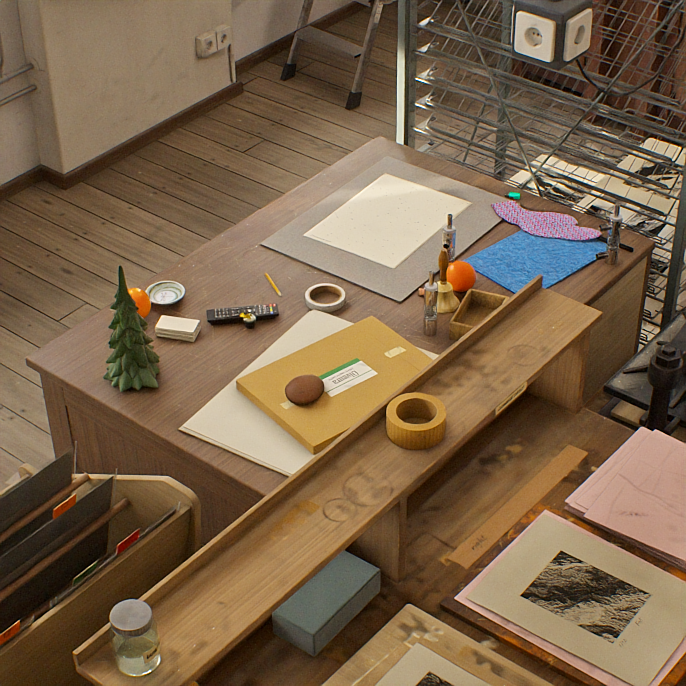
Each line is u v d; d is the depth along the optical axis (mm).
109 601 2750
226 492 3026
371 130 5973
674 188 4011
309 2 6228
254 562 2389
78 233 5373
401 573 2700
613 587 2663
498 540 2796
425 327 3320
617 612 2613
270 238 3666
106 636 2239
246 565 2384
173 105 5964
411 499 2894
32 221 5448
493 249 3612
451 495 2901
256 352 3293
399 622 2614
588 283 3494
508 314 2941
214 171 5724
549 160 4463
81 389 3195
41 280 5126
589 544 2755
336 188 3871
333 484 2540
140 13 5592
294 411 3068
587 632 2576
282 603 2336
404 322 3377
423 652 2551
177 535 2834
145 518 2960
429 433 2591
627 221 4177
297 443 3025
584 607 2625
